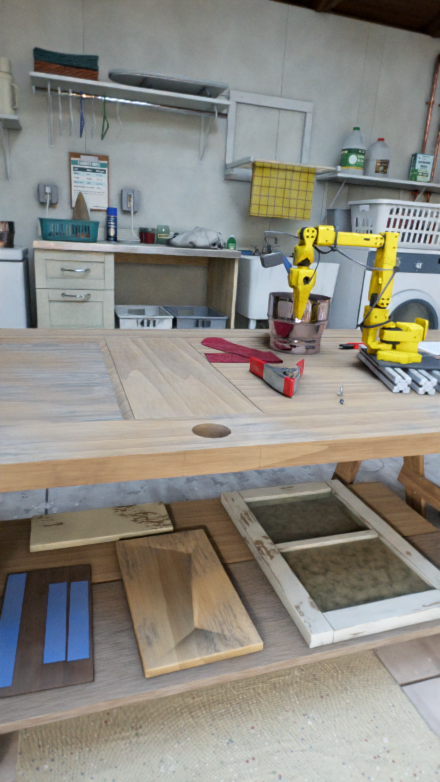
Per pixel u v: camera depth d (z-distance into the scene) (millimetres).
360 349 1166
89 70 2570
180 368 951
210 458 610
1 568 1084
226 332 1326
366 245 944
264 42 3029
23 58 2695
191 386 845
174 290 3331
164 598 1001
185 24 2875
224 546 1210
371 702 1108
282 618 993
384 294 965
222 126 3105
